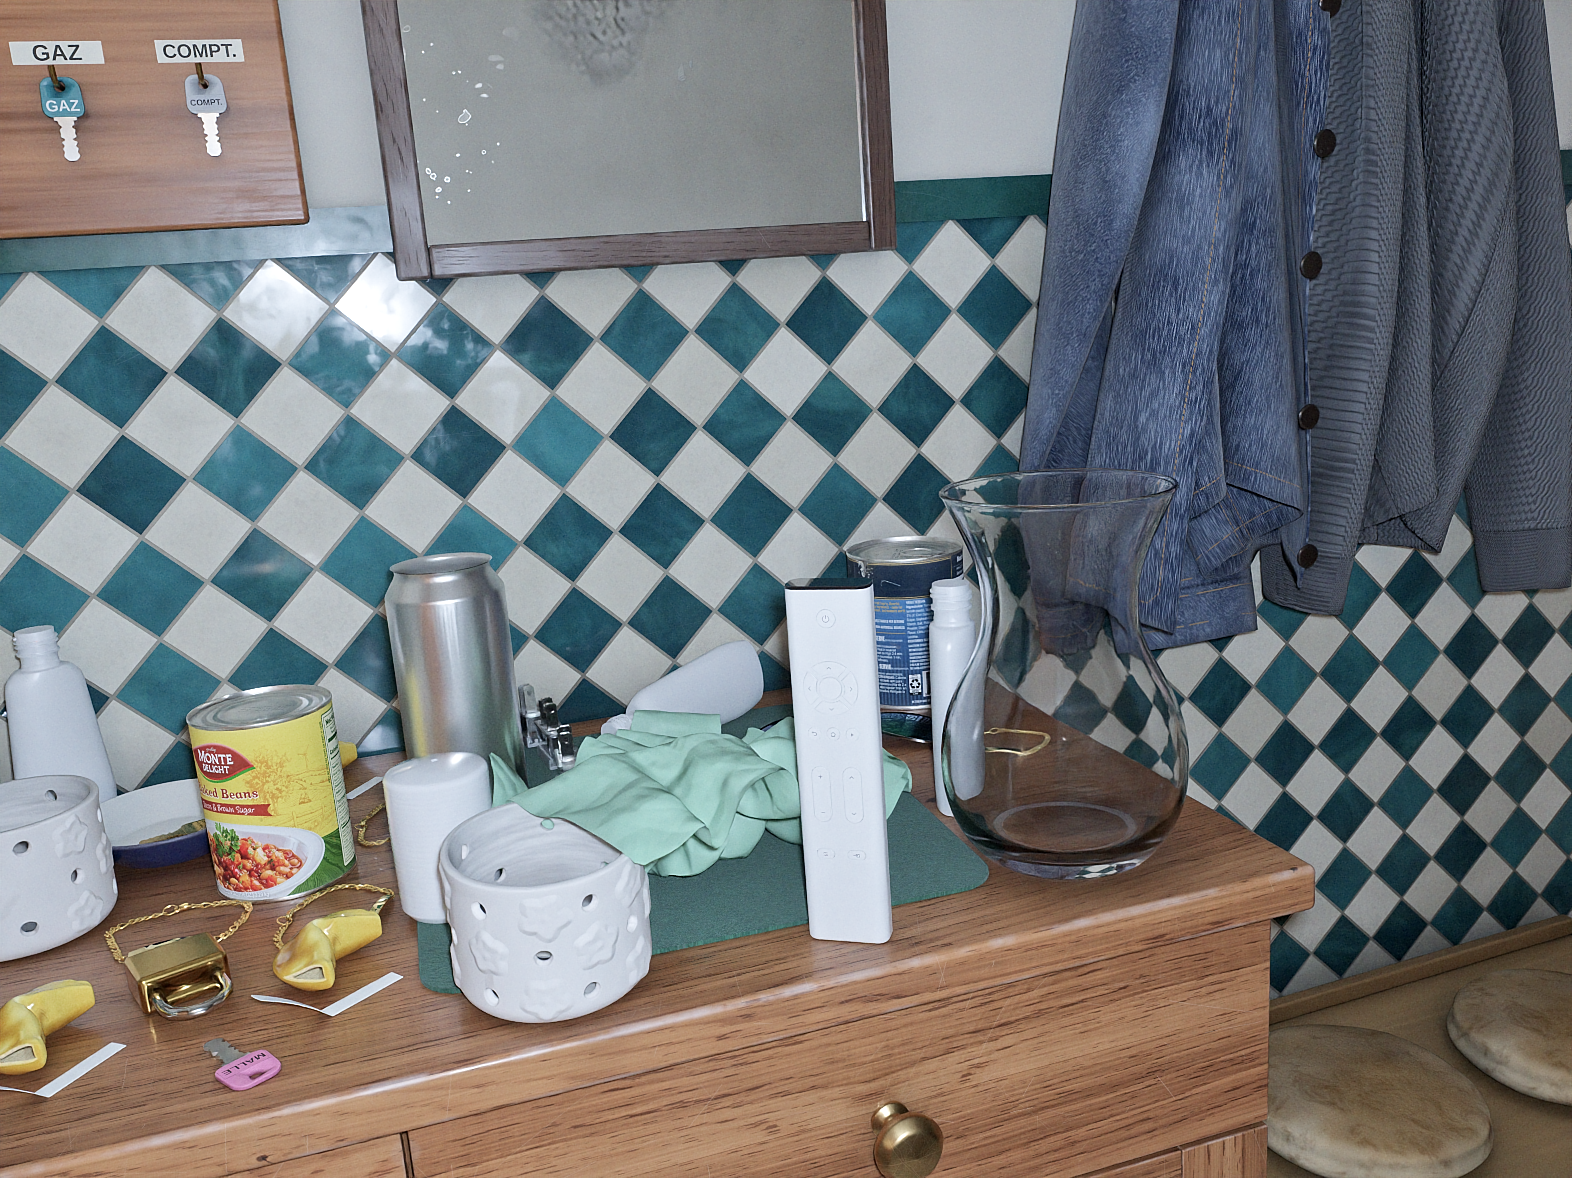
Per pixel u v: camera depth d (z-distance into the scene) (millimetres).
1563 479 1016
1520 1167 1002
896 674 959
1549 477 1015
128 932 694
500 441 937
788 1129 622
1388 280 942
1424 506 1035
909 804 784
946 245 1014
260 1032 587
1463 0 927
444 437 924
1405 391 978
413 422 916
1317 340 994
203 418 874
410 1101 545
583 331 940
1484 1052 1103
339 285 884
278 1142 530
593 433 957
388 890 719
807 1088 621
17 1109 541
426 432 920
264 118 834
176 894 737
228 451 882
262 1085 546
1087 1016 665
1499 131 938
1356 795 1251
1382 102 910
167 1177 519
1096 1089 676
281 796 708
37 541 857
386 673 944
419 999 605
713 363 974
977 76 995
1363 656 1221
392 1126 544
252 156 836
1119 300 917
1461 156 942
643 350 956
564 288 930
